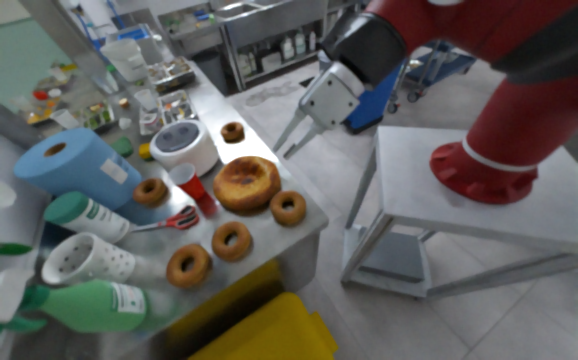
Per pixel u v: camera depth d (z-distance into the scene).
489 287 0.674
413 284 1.027
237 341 0.594
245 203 0.548
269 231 0.529
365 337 1.033
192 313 0.457
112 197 0.620
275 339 0.583
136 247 0.552
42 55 2.176
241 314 0.743
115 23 2.278
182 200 0.635
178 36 2.087
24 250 0.431
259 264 0.479
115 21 2.268
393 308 1.093
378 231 0.557
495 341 0.961
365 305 1.118
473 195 0.463
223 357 0.574
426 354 0.965
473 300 1.068
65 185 0.525
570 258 0.448
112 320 0.367
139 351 0.450
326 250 1.335
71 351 0.419
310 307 1.147
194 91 1.119
